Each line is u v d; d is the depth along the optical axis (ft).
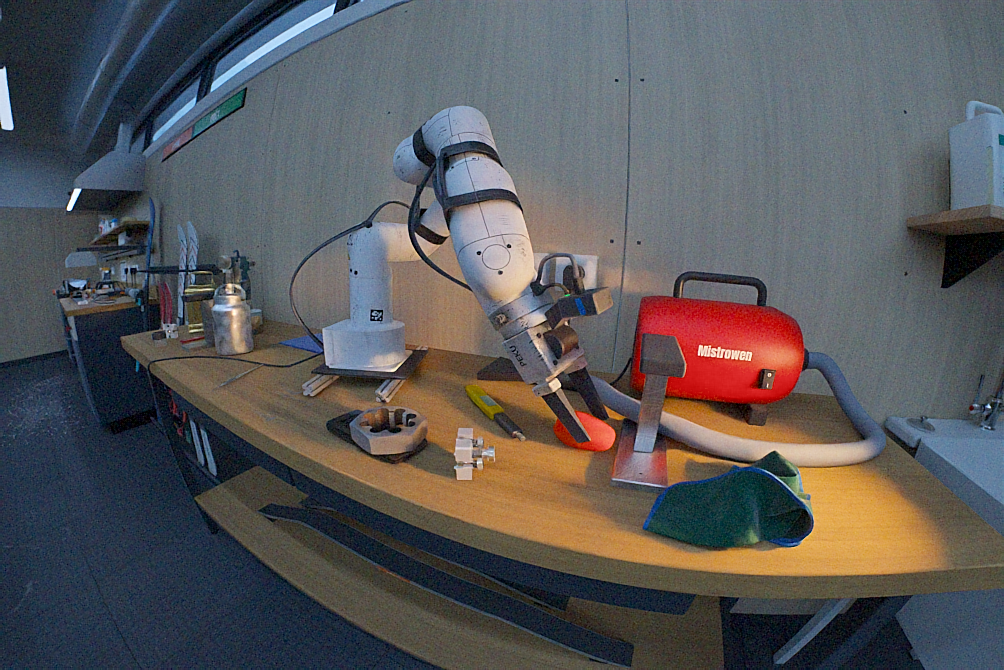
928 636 0.698
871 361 1.716
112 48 2.528
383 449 1.119
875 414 1.741
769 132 1.703
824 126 1.557
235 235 3.604
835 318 1.777
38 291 6.097
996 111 0.808
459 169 1.084
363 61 2.538
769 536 0.740
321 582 2.243
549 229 2.307
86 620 1.180
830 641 0.805
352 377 1.987
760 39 1.544
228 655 1.562
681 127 1.888
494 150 1.290
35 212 5.545
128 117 4.603
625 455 1.227
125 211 5.902
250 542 2.461
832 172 1.611
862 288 1.676
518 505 0.982
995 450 1.092
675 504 0.929
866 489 0.878
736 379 1.463
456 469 1.077
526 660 1.762
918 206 1.413
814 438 1.319
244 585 2.405
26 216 5.270
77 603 1.266
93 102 3.555
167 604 1.774
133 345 2.067
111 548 2.042
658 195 2.032
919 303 1.523
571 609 2.270
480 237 1.057
